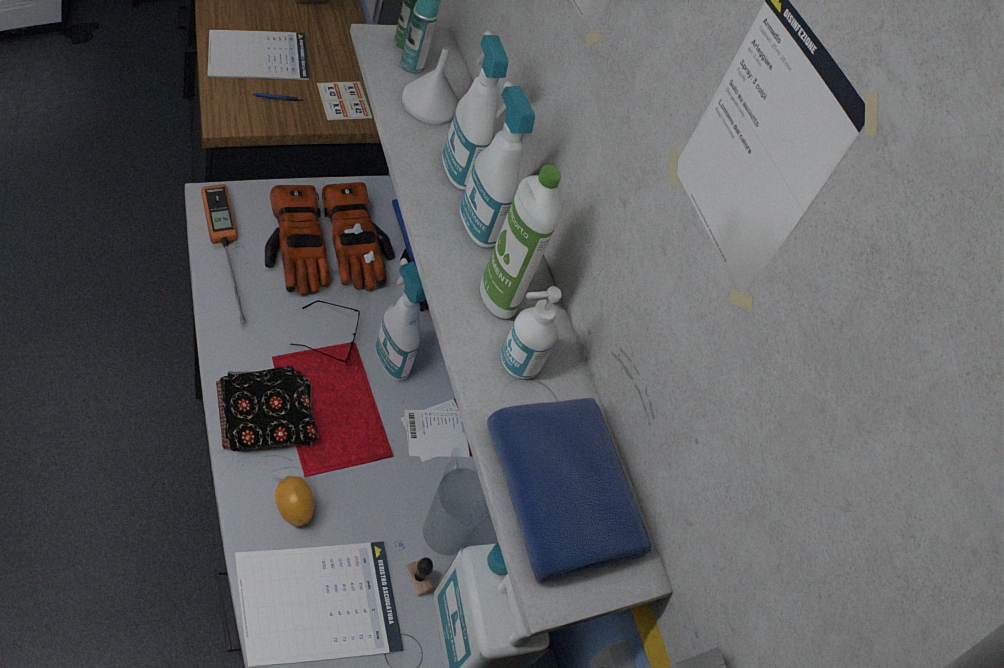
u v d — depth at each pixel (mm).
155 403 2501
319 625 1404
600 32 1220
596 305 1298
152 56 3436
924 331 703
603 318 1281
